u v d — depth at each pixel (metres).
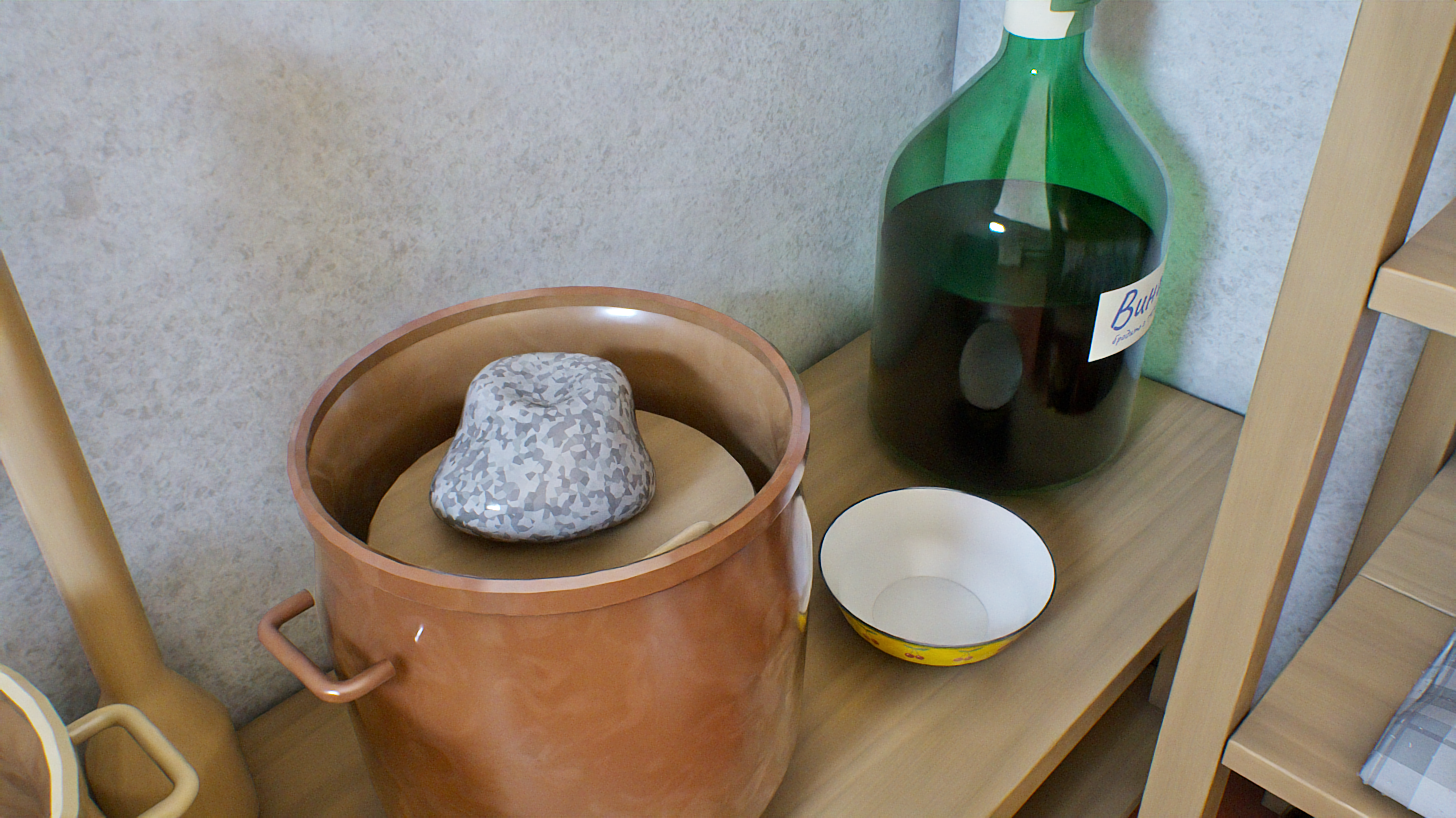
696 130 0.994
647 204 0.986
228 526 0.814
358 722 0.679
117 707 0.577
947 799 0.817
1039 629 0.940
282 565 0.859
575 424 0.659
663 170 0.984
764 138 1.061
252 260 0.752
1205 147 1.092
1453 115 0.949
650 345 0.776
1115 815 1.186
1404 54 0.561
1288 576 0.751
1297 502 0.695
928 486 1.079
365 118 0.771
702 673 0.622
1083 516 1.045
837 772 0.835
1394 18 0.558
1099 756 1.241
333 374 0.699
